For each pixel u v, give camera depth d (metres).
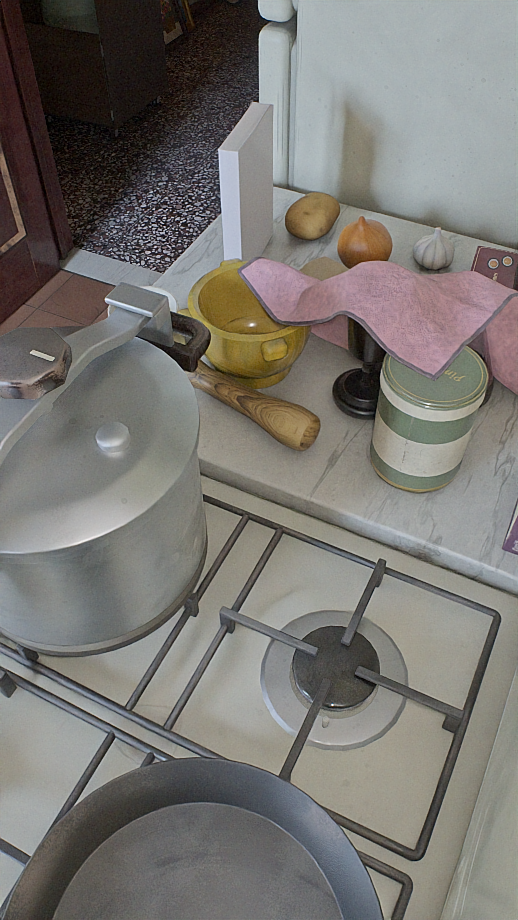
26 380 0.479
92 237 2.569
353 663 0.625
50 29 2.718
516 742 0.481
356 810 0.574
